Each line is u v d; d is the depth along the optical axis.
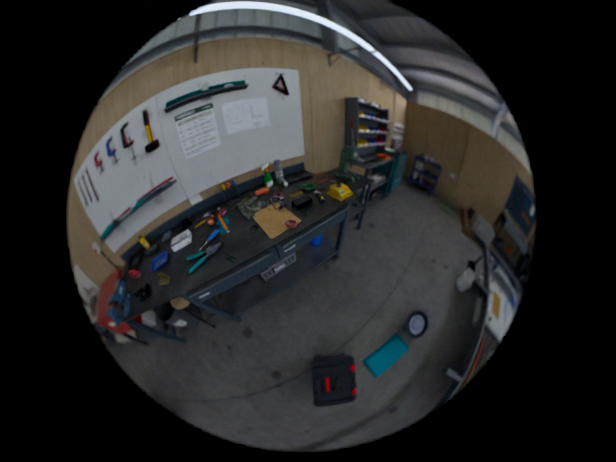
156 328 0.579
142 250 0.619
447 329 0.528
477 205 1.421
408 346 0.630
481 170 1.029
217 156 0.846
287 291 1.334
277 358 0.775
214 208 1.014
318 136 1.334
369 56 1.007
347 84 1.071
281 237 0.729
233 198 1.058
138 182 0.473
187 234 0.716
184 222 0.850
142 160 0.434
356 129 1.348
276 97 0.822
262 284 1.226
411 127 2.372
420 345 0.573
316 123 1.222
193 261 0.610
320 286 1.354
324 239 1.625
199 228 0.831
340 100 1.182
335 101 1.161
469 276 0.749
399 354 0.589
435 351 0.410
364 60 1.006
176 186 0.733
